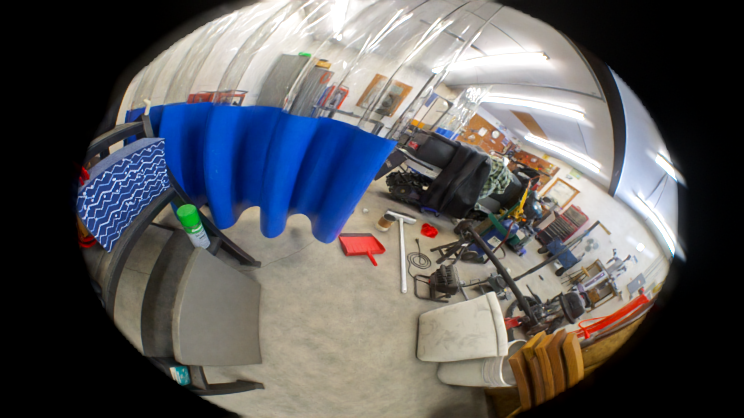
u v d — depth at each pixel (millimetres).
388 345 536
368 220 1340
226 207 592
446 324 526
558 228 2765
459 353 357
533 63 569
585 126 1018
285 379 235
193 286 247
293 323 499
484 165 1352
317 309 604
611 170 1223
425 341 533
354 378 332
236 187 612
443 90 2850
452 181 1441
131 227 125
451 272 844
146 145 121
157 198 220
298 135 434
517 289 679
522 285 1332
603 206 1948
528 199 1575
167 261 272
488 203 1778
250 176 702
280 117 385
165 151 288
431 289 912
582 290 1475
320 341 467
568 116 1164
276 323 467
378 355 474
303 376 279
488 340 348
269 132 586
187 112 264
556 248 2191
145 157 134
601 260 1706
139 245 312
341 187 640
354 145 549
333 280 775
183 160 399
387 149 531
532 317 506
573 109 909
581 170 2503
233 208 647
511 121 3056
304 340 446
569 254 1928
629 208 1171
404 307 767
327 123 599
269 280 628
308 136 476
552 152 3115
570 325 838
